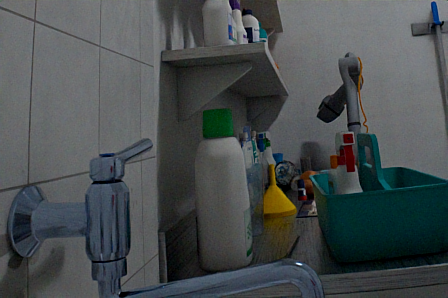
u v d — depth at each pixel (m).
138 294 0.353
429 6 2.363
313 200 1.376
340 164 0.836
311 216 1.134
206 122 0.829
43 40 0.438
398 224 0.745
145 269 0.639
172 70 0.930
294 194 1.523
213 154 0.791
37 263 0.383
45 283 0.391
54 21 0.463
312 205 1.273
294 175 1.585
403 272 0.686
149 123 0.730
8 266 0.343
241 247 0.758
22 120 0.390
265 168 1.794
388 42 2.327
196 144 1.075
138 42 0.716
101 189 0.367
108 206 0.363
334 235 0.749
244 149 1.361
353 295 0.681
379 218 0.747
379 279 0.685
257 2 1.733
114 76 0.608
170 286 0.355
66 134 0.464
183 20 1.064
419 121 2.217
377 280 0.685
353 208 0.749
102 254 0.352
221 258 0.742
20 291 0.353
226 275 0.355
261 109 2.121
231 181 0.782
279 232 0.999
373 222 0.745
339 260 0.739
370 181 0.885
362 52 2.321
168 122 0.866
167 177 0.824
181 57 0.855
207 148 0.801
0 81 0.365
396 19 2.355
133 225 0.616
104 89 0.571
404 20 2.352
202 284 0.352
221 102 1.472
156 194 0.753
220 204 0.766
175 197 0.860
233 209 0.768
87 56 0.532
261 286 0.350
